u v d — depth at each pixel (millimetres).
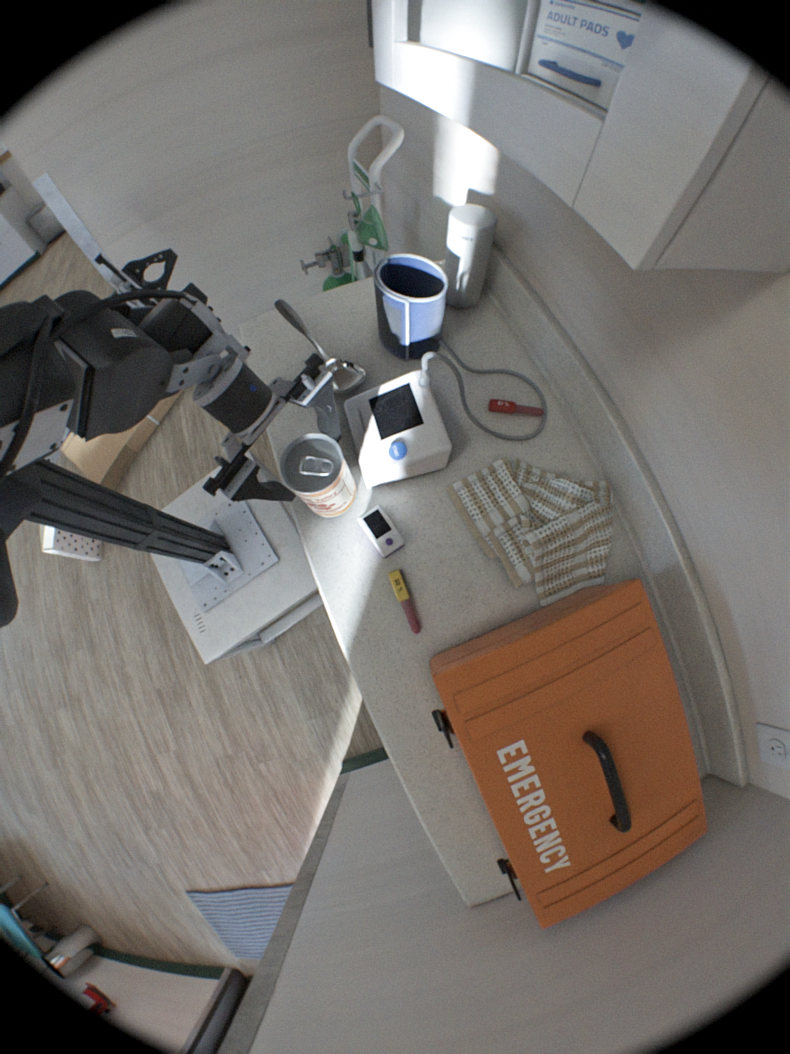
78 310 147
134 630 1277
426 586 468
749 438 261
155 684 1233
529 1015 150
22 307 104
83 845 1006
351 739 1215
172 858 1051
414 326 461
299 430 512
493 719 319
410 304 421
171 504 905
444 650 451
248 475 323
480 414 520
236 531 882
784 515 245
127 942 844
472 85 128
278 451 505
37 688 1187
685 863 273
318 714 1233
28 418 107
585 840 289
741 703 347
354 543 478
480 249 441
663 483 408
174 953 873
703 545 371
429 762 420
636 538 476
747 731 337
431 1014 183
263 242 815
